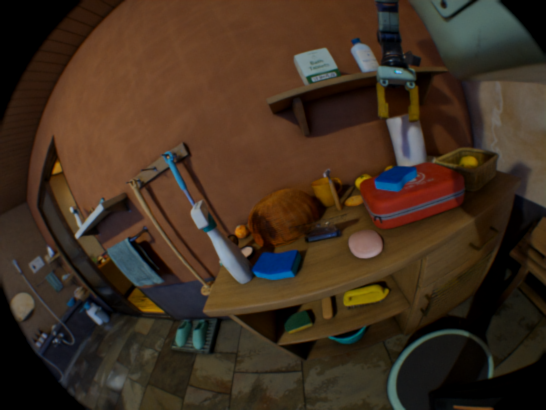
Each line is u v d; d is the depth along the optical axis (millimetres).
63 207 1055
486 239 281
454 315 469
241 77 480
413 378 251
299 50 441
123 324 1088
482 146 510
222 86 489
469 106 475
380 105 301
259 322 441
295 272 333
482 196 256
